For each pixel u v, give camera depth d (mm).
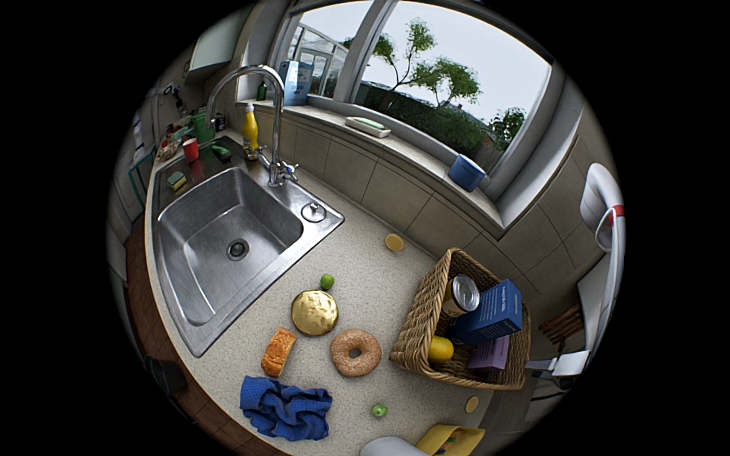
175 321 111
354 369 189
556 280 211
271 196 393
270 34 226
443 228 367
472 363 227
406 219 412
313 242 343
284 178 365
